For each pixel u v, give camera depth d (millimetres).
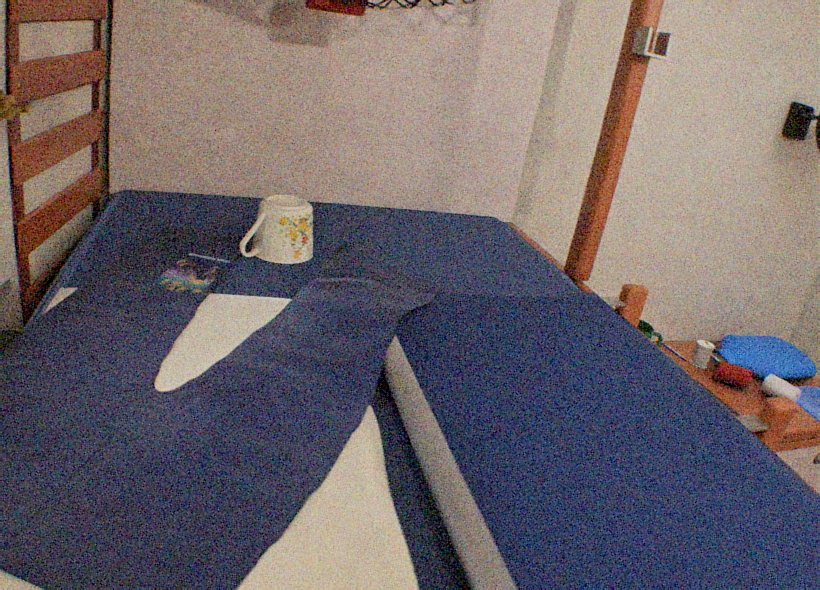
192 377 506
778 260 1590
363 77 1000
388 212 1053
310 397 507
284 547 358
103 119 930
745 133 1372
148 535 341
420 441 450
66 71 737
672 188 1385
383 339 574
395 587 345
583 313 776
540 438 511
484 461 468
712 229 1474
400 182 1101
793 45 1298
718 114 1328
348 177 1071
